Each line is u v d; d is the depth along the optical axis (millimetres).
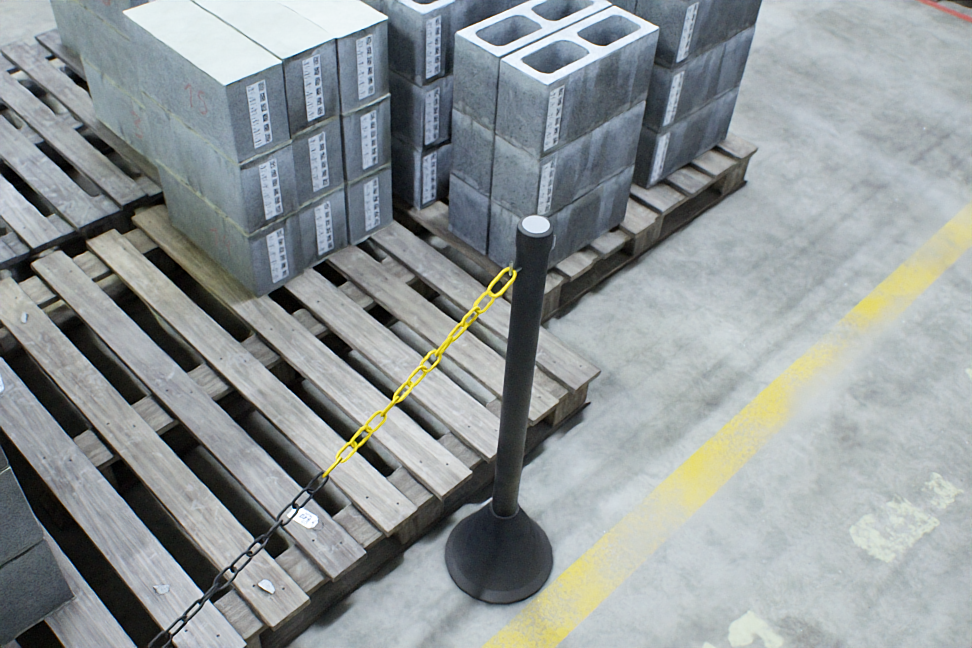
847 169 3114
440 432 2263
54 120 2820
